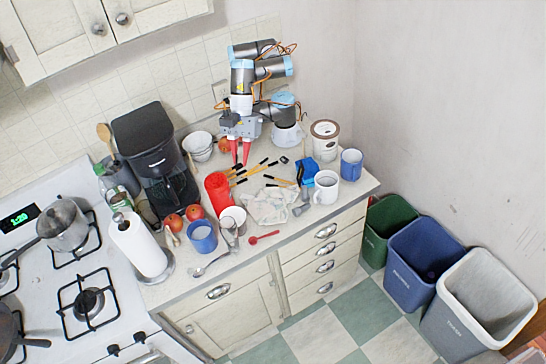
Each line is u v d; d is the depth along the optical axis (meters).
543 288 1.139
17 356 0.882
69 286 1.062
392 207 1.886
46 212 1.064
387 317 1.752
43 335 0.937
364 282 1.913
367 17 1.434
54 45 0.693
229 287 1.162
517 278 1.263
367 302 1.828
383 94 1.600
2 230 1.135
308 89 1.639
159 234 1.172
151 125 1.057
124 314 0.984
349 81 1.748
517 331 1.090
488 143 1.159
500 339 1.153
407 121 1.533
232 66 0.906
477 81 1.085
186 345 1.289
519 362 0.942
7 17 0.587
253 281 1.255
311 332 1.749
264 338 1.752
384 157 1.835
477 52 1.028
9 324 0.917
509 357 1.472
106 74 1.096
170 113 1.332
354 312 1.798
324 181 1.208
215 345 1.466
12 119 0.991
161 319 1.103
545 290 1.132
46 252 1.169
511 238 1.225
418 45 1.256
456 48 1.100
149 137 1.016
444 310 1.343
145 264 0.983
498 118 1.071
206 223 1.099
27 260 1.148
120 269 1.099
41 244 1.198
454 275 1.385
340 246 1.452
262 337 1.757
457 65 1.132
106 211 1.285
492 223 1.297
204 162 1.396
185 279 1.043
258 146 1.427
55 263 1.132
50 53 0.692
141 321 0.965
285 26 1.354
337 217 1.272
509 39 0.895
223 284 1.151
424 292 1.470
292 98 1.285
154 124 1.058
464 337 1.276
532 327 1.235
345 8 1.441
